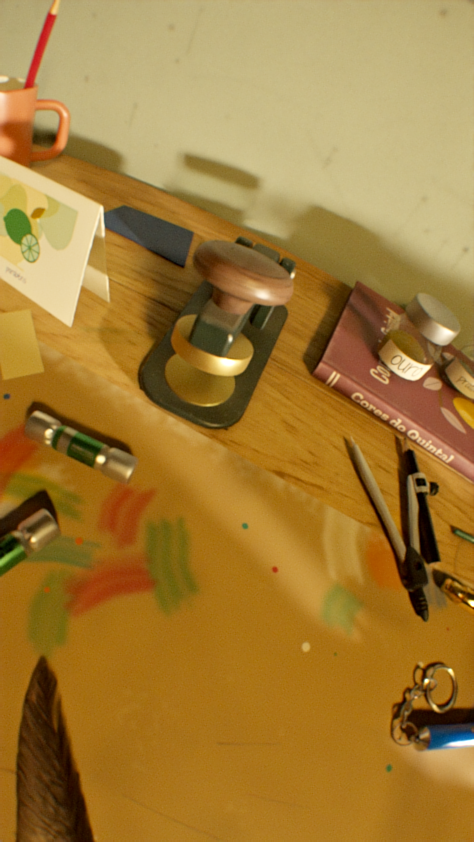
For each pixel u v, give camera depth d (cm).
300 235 34.7
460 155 24.1
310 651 15.6
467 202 26.5
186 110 28.7
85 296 22.7
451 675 16.7
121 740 11.4
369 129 25.4
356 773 12.9
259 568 17.1
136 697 12.5
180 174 33.8
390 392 25.3
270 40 22.3
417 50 19.4
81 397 18.7
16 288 21.1
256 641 15.2
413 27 18.2
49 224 17.8
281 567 17.4
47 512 14.0
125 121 30.9
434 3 16.3
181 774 11.3
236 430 21.0
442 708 15.4
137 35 24.1
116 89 28.5
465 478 25.8
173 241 29.1
